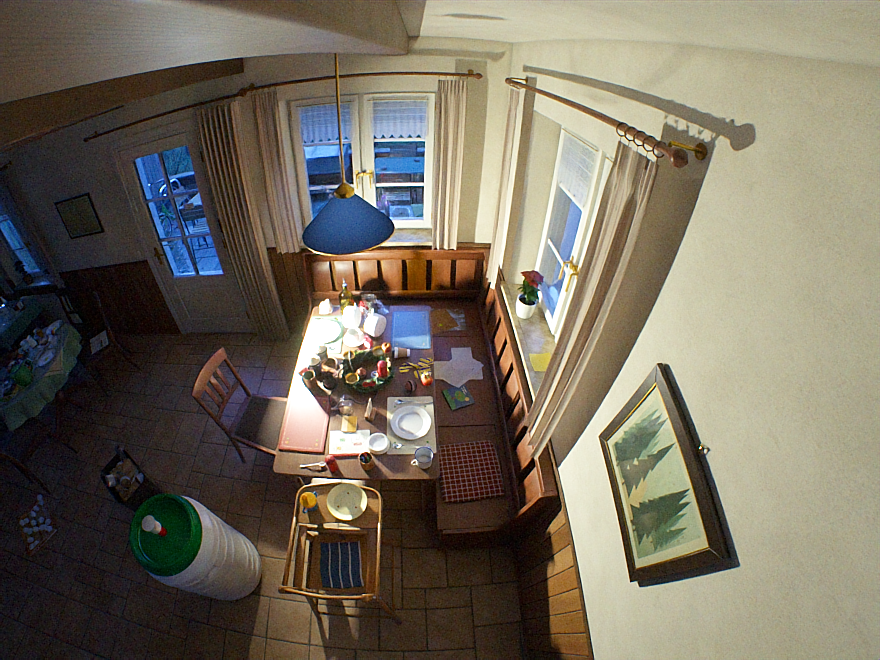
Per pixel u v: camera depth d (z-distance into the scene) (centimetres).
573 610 105.6
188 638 134.1
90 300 292.6
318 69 185.0
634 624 68.3
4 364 177.0
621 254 84.7
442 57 185.3
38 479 168.8
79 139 179.1
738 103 42.9
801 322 37.0
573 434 131.9
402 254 282.9
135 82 89.7
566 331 120.8
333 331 236.0
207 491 214.6
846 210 27.3
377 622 162.7
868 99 20.8
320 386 204.1
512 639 154.4
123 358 302.2
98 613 127.8
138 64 10.5
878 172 21.9
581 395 126.9
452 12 75.8
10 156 168.7
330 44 29.2
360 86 196.3
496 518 176.9
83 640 112.7
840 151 26.4
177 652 125.7
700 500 55.4
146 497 169.6
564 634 107.9
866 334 25.7
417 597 176.3
